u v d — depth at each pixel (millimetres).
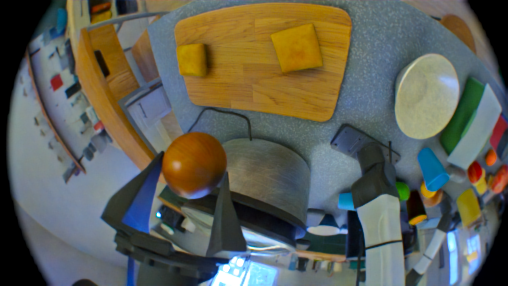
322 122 288
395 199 158
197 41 223
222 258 119
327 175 390
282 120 317
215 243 105
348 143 286
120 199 72
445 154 185
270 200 239
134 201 80
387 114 219
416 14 73
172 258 70
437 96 120
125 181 1497
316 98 240
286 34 156
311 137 322
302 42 156
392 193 165
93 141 803
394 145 252
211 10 188
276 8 156
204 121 396
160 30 229
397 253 105
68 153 591
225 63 244
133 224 82
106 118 542
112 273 776
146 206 106
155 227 2025
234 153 322
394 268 89
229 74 259
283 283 1535
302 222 248
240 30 195
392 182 170
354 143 280
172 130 2101
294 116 280
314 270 1621
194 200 269
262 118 330
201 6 184
